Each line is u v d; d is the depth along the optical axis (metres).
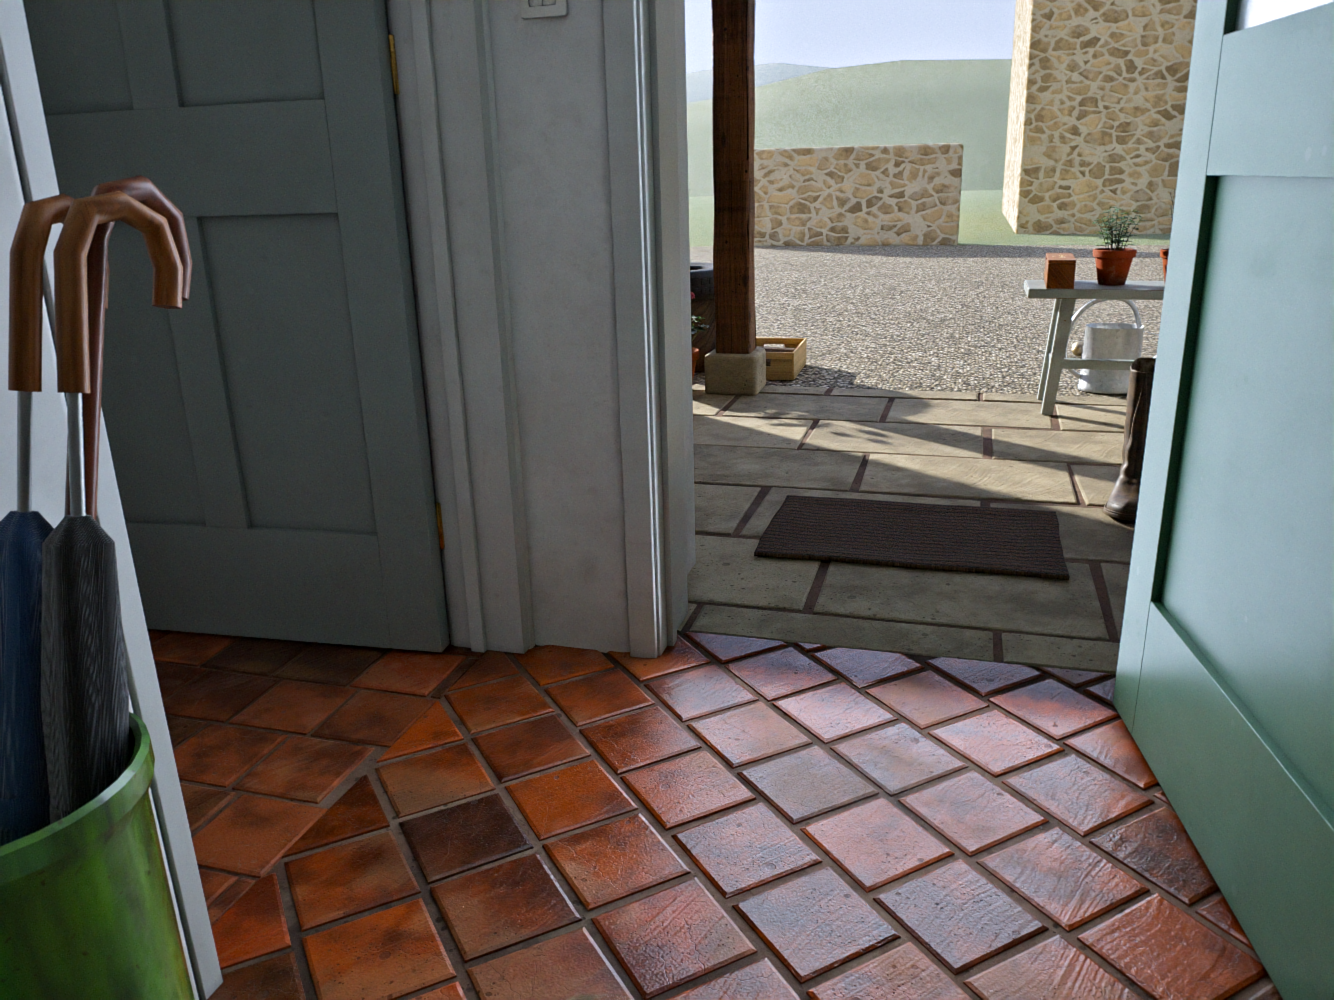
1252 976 1.113
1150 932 1.184
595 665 1.878
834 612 2.075
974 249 10.787
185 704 1.773
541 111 1.647
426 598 1.893
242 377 1.844
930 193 11.305
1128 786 1.467
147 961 0.728
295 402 1.837
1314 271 1.057
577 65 1.608
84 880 0.668
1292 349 1.104
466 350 1.761
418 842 1.387
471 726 1.681
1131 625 1.587
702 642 1.958
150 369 1.880
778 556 2.361
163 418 1.908
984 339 5.242
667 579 1.899
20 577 0.733
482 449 1.813
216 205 1.733
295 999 1.123
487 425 1.795
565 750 1.603
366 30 1.585
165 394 1.890
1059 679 1.785
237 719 1.718
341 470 1.861
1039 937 1.190
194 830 1.431
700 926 1.220
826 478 2.965
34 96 0.843
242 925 1.238
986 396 3.945
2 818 0.747
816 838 1.376
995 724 1.640
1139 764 1.517
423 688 1.809
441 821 1.432
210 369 1.837
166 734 1.040
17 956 0.644
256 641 2.010
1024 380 4.232
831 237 11.754
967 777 1.501
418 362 1.778
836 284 7.872
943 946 1.177
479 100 1.617
